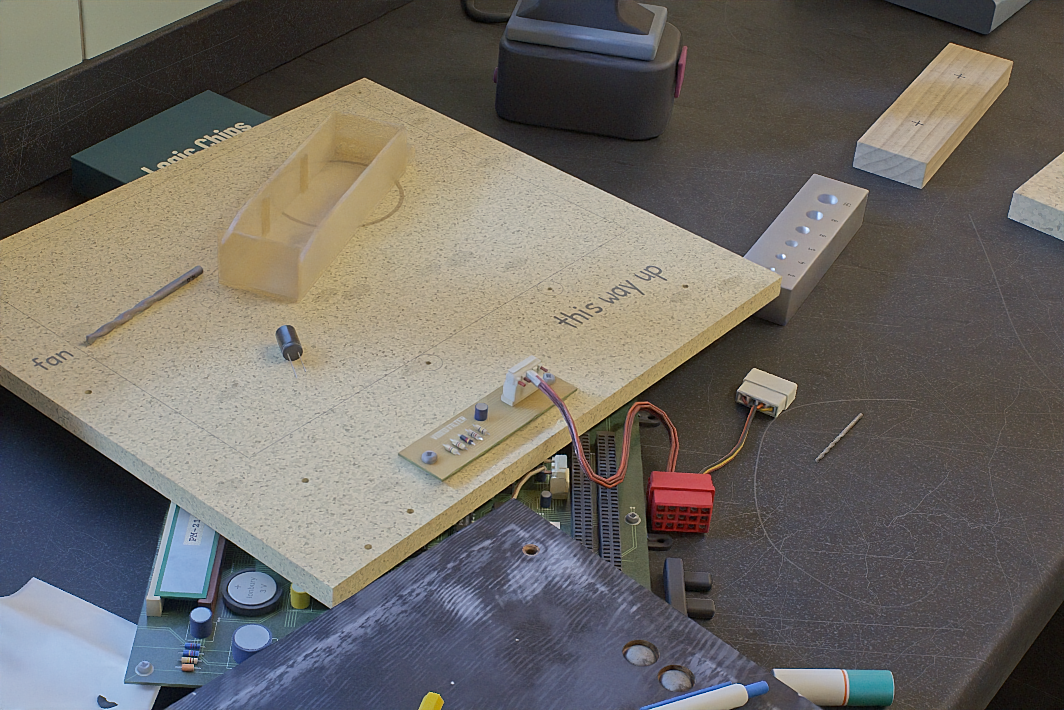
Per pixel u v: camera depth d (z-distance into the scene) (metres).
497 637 0.701
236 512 0.779
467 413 0.839
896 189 1.114
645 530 0.821
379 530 0.776
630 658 0.698
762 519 0.854
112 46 1.059
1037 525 0.865
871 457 0.898
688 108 1.180
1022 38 1.302
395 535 0.775
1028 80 1.248
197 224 0.961
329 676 0.678
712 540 0.839
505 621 0.708
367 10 1.238
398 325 0.900
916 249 1.059
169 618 0.755
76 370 0.852
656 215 1.069
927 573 0.831
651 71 1.111
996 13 1.291
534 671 0.688
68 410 0.827
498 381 0.868
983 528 0.860
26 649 0.748
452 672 0.684
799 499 0.868
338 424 0.833
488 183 1.017
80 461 0.853
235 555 0.788
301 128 1.052
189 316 0.893
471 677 0.683
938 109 1.164
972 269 1.046
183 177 0.999
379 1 1.245
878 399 0.937
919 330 0.991
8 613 0.756
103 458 0.856
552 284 0.939
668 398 0.925
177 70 1.104
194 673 0.731
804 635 0.793
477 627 0.704
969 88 1.192
